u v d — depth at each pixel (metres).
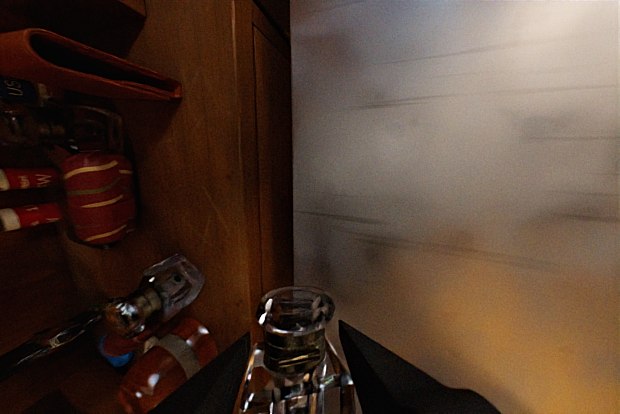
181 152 0.190
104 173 0.179
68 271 0.361
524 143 0.081
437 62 0.085
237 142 0.164
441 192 0.096
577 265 0.084
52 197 0.317
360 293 0.126
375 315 0.126
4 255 0.295
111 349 0.229
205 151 0.179
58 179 0.285
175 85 0.170
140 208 0.236
